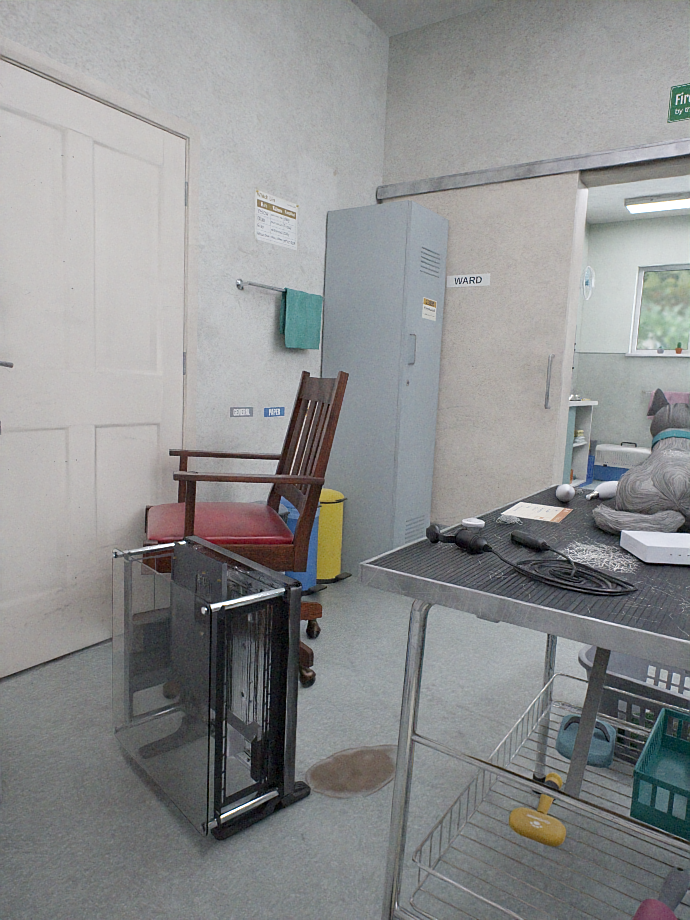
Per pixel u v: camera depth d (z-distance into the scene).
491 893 1.266
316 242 3.125
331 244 3.158
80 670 2.119
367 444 3.130
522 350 3.123
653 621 0.666
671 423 1.261
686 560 0.873
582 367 7.400
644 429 7.074
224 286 2.647
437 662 2.295
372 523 3.151
